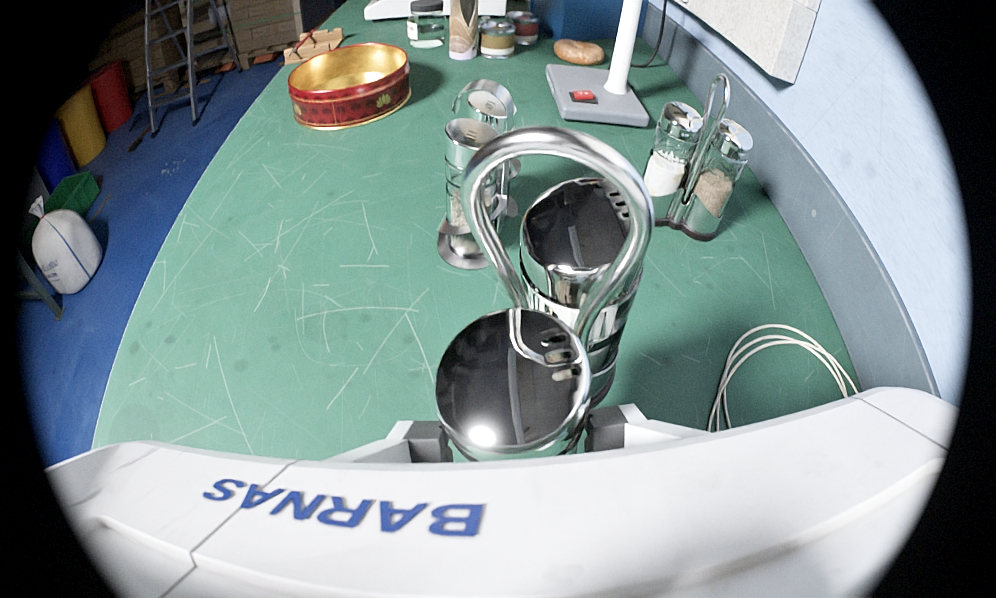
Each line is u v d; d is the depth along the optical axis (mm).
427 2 612
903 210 251
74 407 1010
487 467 71
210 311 326
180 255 364
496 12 774
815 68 342
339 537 50
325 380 298
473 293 351
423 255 373
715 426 287
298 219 396
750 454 60
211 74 2718
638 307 351
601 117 511
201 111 2285
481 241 101
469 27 591
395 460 103
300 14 2455
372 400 291
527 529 51
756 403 298
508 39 621
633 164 475
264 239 379
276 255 367
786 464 53
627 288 126
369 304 340
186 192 1742
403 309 339
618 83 531
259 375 295
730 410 295
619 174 72
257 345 310
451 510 57
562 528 51
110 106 2135
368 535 51
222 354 302
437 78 588
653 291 362
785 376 313
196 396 278
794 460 53
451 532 51
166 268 353
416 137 485
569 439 99
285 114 527
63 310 1258
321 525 53
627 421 106
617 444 106
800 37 333
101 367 1136
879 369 276
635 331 336
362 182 431
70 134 1758
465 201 91
